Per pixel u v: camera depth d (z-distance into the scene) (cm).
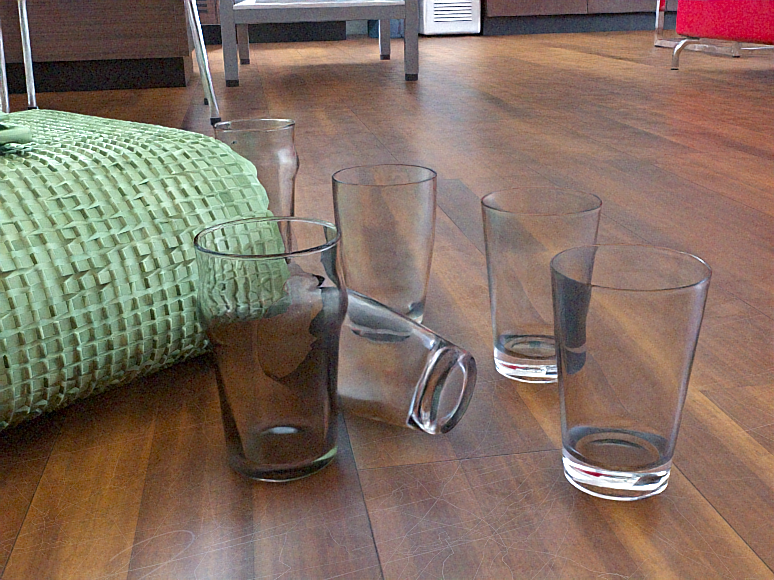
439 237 104.7
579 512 50.3
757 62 300.1
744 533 48.0
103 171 62.5
